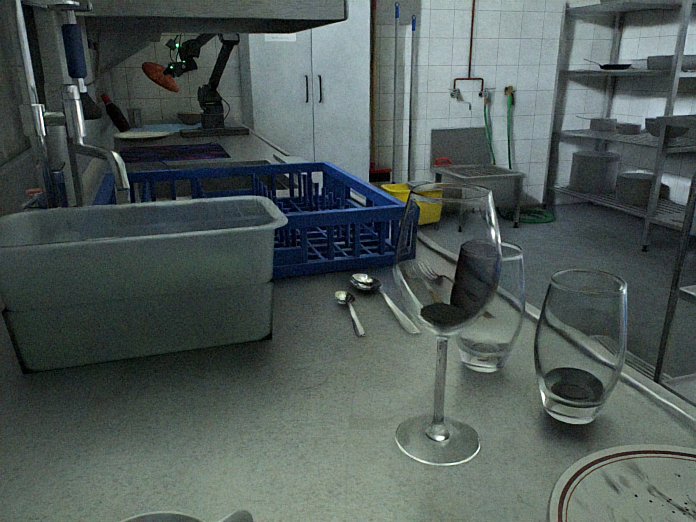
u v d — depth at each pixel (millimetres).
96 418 545
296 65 3682
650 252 3860
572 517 379
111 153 822
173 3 1296
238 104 4087
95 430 527
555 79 4714
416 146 4598
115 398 578
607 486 411
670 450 439
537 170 5011
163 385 601
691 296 1717
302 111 3784
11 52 1201
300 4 1377
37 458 489
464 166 4681
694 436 513
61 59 1269
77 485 457
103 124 2776
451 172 4420
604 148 5035
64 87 886
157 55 3835
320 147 3895
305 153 3877
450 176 4364
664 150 3658
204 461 484
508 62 4615
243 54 3812
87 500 441
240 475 467
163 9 1293
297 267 906
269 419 541
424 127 4569
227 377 615
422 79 4442
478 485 454
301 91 3742
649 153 4594
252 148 2357
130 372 627
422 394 581
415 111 4505
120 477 466
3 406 565
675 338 2645
